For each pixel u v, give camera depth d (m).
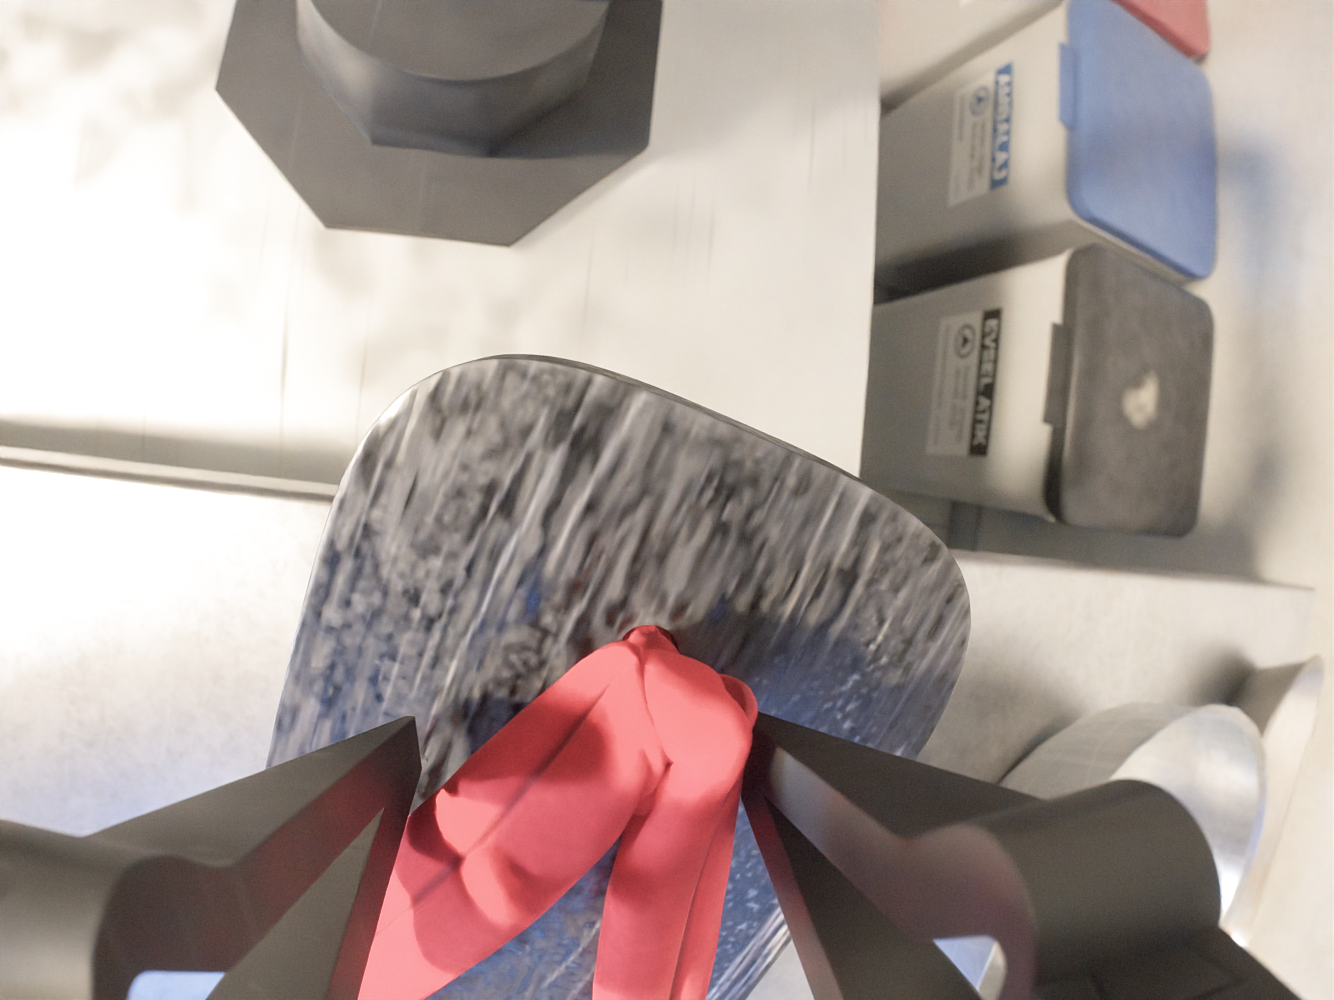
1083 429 0.756
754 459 0.113
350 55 0.222
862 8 0.370
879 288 1.301
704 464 0.113
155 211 0.263
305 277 0.290
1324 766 0.671
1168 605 0.345
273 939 0.074
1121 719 0.263
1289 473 0.772
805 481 0.114
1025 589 0.301
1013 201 0.858
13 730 0.172
